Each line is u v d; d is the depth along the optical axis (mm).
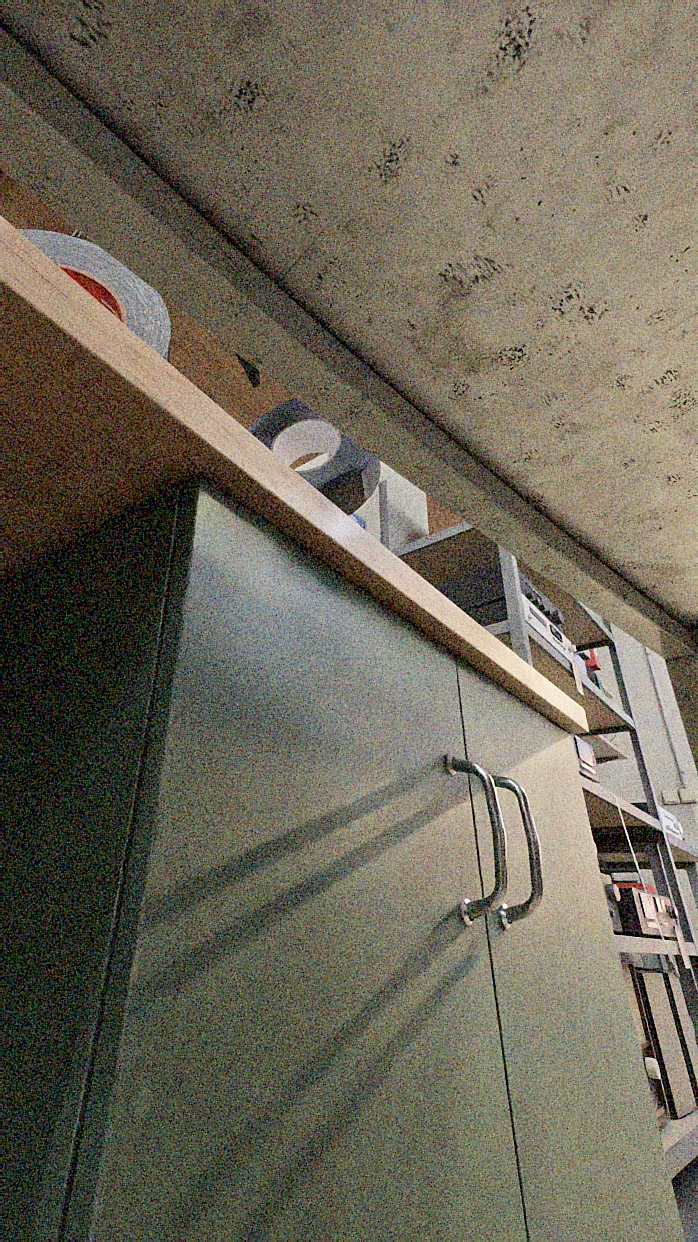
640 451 425
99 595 447
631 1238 640
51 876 358
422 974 480
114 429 394
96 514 475
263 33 238
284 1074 351
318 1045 376
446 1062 475
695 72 250
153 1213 279
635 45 243
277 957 367
